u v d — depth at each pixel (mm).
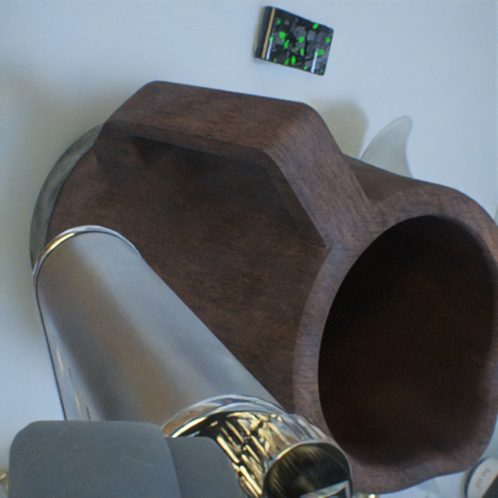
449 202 333
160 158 365
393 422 383
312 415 313
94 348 92
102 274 106
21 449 51
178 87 341
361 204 309
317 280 307
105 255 113
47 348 125
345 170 303
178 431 71
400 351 400
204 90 330
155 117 333
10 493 50
